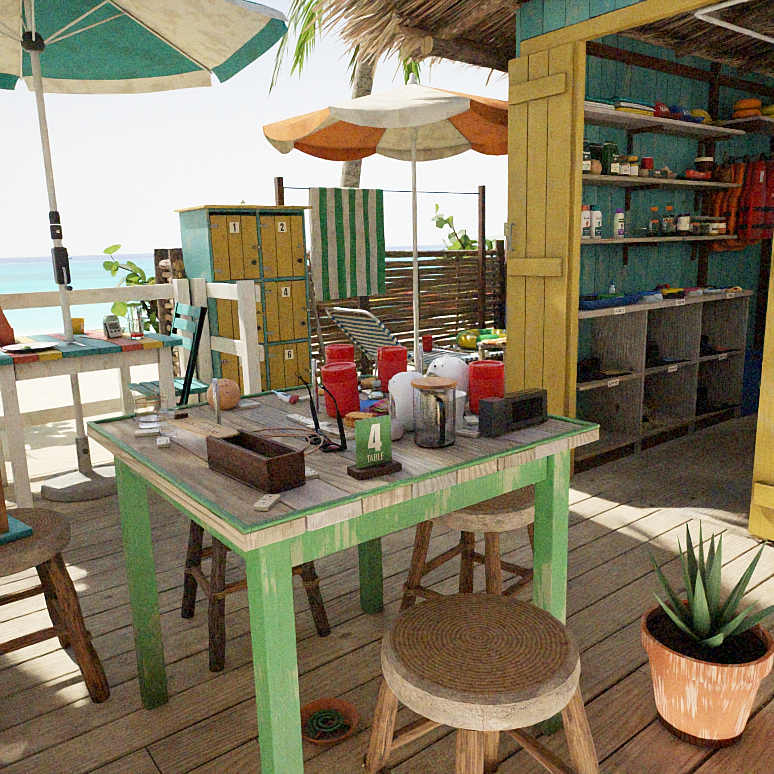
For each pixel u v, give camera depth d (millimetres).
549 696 1053
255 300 3578
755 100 4047
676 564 2412
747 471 3339
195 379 3729
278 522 1001
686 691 1510
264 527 988
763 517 2522
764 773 1465
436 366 1622
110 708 1736
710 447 3735
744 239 4340
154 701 1728
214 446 1235
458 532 2732
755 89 4449
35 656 1972
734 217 4219
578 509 2931
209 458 1258
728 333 4271
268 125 3966
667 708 1573
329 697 1754
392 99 3675
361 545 2117
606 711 1672
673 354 3991
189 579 2118
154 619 1697
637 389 3594
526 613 1265
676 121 3571
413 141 4231
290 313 4347
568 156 2965
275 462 1115
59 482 3276
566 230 3029
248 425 1571
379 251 5242
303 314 4406
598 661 1869
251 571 1072
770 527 2506
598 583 2294
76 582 2410
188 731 1645
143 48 3637
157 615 1700
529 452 1332
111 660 1942
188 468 1274
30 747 1607
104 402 3900
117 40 3562
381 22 3257
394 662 1134
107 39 3551
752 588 2237
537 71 3024
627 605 2152
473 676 1085
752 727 1603
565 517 1507
